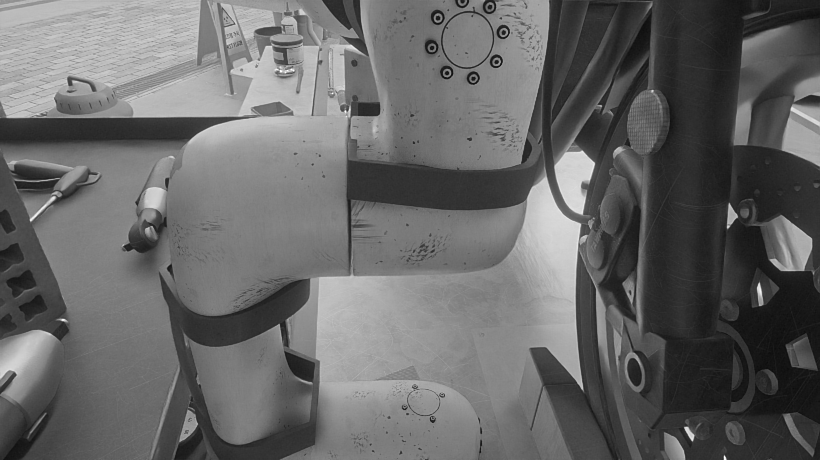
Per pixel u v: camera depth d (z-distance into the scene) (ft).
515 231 0.822
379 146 0.776
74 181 2.504
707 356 1.134
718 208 1.095
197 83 12.743
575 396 2.003
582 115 2.294
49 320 1.813
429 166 0.730
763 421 1.123
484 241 0.803
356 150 0.751
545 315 2.817
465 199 0.749
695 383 1.138
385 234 0.779
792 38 1.089
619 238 1.481
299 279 0.866
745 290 1.164
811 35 1.044
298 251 0.784
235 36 13.507
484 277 3.060
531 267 3.155
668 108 1.069
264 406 1.025
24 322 1.736
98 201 2.460
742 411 1.196
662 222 1.128
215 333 0.853
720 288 1.142
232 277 0.803
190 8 19.035
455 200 0.748
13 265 1.652
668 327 1.149
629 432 1.828
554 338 2.678
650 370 1.184
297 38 6.041
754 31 1.183
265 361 0.988
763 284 1.335
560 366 2.122
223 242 0.768
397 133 0.734
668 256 1.127
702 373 1.137
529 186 0.797
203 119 2.993
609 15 2.506
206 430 1.080
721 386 1.146
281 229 0.763
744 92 1.326
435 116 0.692
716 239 1.105
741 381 1.204
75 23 16.744
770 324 1.097
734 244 1.193
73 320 1.830
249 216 0.754
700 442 1.331
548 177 1.814
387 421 1.158
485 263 0.846
